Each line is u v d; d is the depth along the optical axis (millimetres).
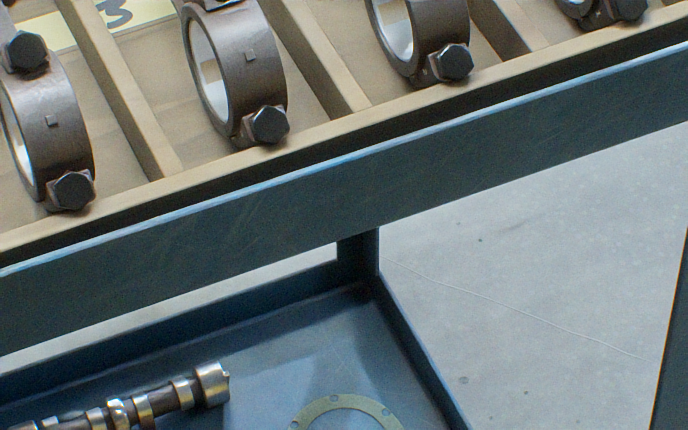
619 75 789
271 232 767
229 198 742
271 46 757
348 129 770
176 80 830
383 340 1547
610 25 850
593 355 1710
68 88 736
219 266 768
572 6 830
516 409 1672
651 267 1776
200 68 799
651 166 1860
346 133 769
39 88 735
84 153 741
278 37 847
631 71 790
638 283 1764
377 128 775
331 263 1554
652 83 802
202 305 1525
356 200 775
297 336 1551
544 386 1688
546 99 780
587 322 1734
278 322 1561
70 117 735
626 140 824
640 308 1744
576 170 1857
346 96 783
